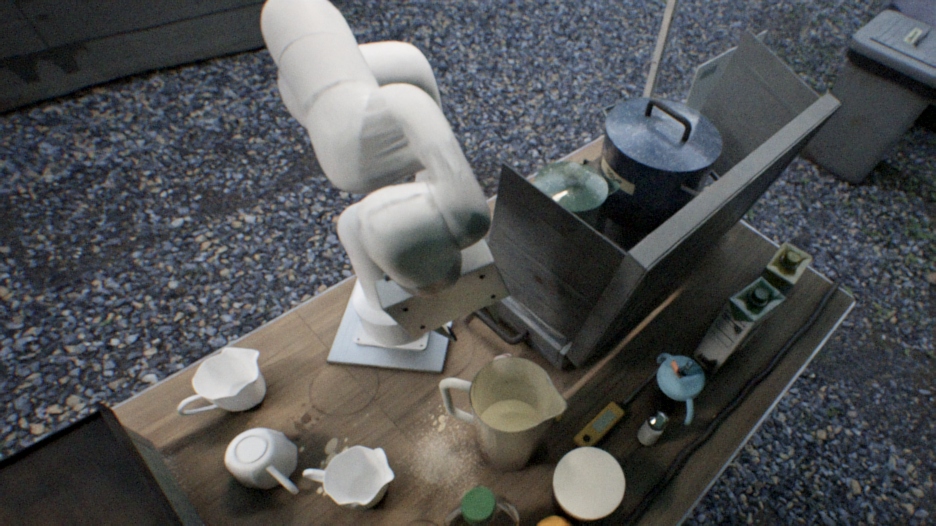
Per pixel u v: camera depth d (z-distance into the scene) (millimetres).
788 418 1776
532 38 3018
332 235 1970
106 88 2286
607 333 763
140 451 672
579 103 2696
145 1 2168
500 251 751
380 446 802
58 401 1497
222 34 2437
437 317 598
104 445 639
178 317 1687
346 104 445
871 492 1662
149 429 773
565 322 783
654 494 803
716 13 3542
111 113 2203
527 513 773
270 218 1984
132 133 2143
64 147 2052
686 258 814
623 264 597
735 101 977
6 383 1504
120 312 1678
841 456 1718
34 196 1896
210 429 783
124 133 2144
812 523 1575
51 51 2065
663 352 973
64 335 1613
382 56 563
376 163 458
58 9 2009
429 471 790
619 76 2901
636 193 942
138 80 2344
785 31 3521
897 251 2352
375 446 801
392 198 439
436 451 809
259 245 1902
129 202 1938
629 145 900
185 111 2259
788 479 1648
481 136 2440
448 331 671
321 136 448
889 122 2301
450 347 919
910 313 2124
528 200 626
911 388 1907
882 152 2413
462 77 2697
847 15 3795
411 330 599
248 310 1742
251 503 732
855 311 2104
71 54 2116
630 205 971
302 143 2261
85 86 2272
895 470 1713
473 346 927
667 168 882
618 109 963
